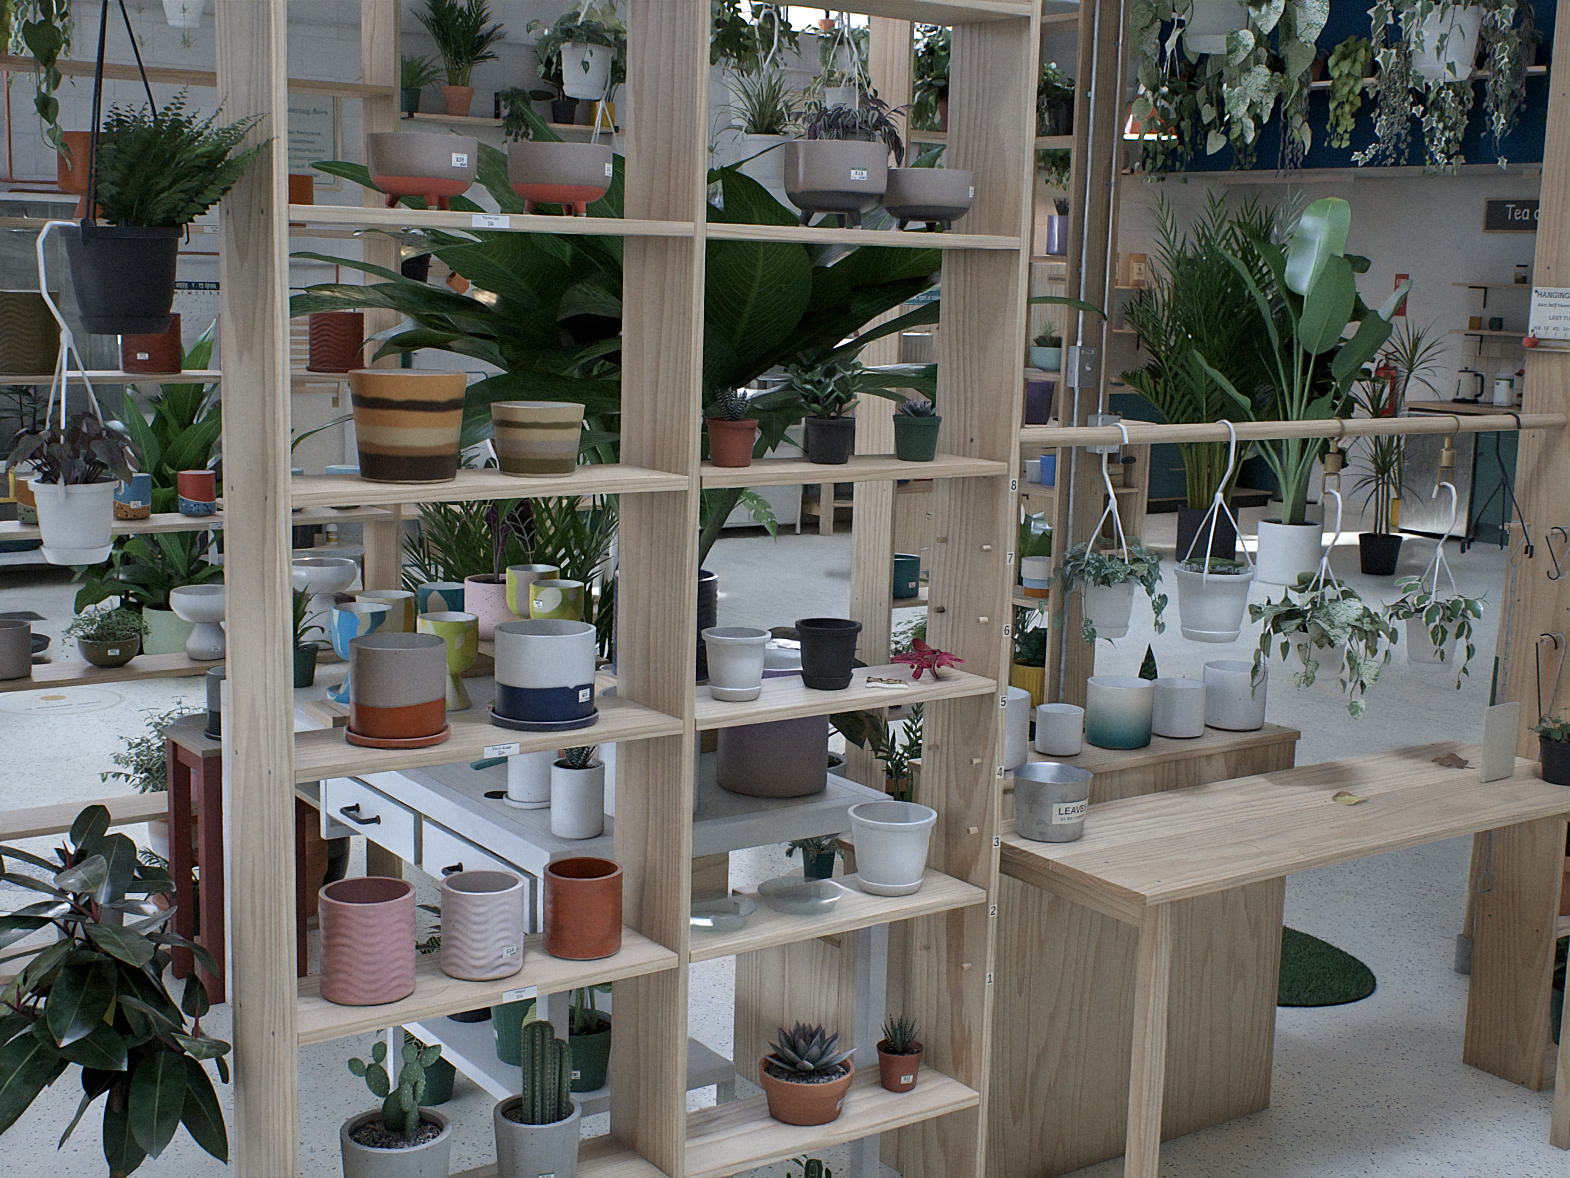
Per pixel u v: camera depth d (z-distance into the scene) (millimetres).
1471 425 3881
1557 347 4051
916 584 6039
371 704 2589
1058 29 5962
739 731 3527
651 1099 2956
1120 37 5762
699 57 2660
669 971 2887
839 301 3636
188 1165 3704
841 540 12502
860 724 5832
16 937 2576
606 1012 3760
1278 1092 4192
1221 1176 3791
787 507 12611
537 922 3224
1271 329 11141
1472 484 13232
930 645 3283
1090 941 3723
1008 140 3043
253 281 2422
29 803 6068
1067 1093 3749
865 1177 3678
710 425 2883
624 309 2859
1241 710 3939
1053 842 3353
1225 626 3502
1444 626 3833
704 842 3349
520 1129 2815
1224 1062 4004
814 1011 3953
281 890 2492
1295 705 8037
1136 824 3482
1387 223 14328
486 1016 3708
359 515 4916
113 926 2572
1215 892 3909
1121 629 3366
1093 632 3308
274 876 2508
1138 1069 3197
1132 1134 3218
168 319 2370
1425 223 14065
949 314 3185
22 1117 3885
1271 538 11205
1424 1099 4178
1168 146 14052
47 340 4448
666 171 2742
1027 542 6743
